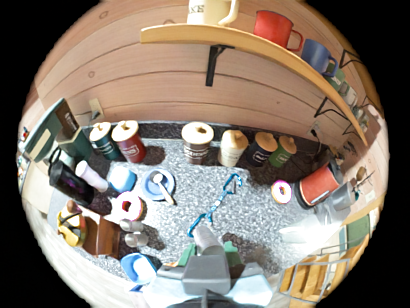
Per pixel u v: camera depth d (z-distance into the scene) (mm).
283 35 93
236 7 57
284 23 67
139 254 208
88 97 291
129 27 131
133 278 159
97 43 126
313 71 93
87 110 341
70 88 209
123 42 171
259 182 436
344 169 498
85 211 189
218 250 151
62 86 171
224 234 312
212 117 454
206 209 359
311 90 286
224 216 349
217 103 401
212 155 494
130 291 183
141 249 248
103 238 189
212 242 140
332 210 338
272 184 434
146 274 193
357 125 133
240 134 370
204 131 383
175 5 103
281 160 447
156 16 126
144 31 70
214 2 58
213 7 69
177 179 413
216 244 134
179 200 368
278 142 439
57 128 173
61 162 180
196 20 96
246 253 271
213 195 391
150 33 75
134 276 170
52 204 188
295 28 105
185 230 311
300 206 372
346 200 254
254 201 386
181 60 266
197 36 87
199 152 396
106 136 340
